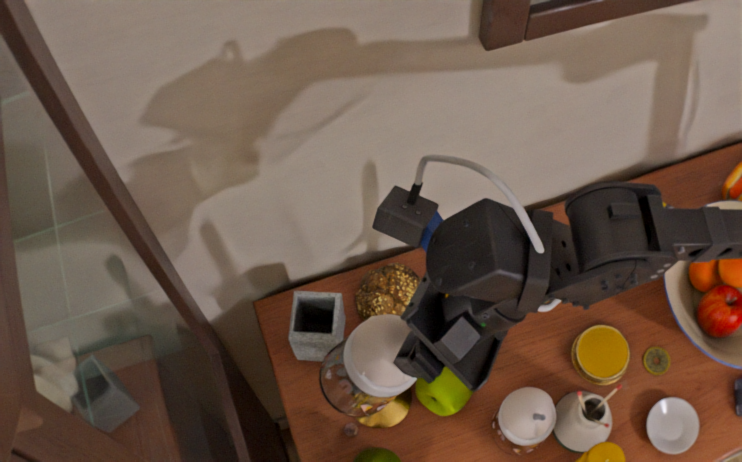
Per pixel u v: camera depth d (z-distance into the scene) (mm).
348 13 746
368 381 744
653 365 1158
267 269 1181
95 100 727
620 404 1138
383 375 733
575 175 1250
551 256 623
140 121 781
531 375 1161
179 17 673
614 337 1162
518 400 1007
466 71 898
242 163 913
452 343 662
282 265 1186
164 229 982
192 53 721
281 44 754
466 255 600
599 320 1193
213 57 737
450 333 662
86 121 713
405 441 1126
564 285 597
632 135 1189
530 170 1180
